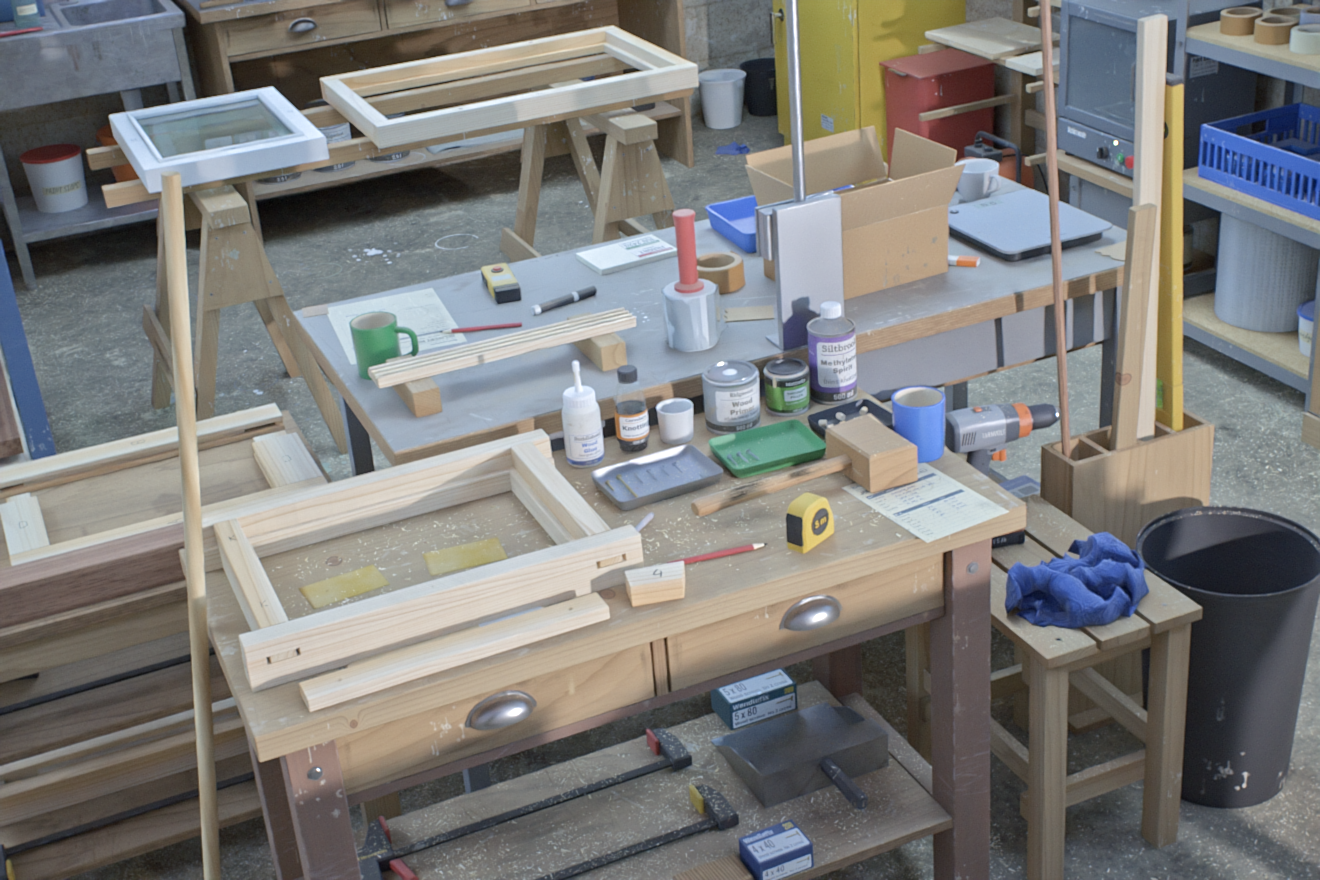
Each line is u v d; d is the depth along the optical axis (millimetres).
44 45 5786
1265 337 4605
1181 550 3175
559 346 3059
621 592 2432
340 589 2503
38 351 5575
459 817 2915
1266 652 2944
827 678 3145
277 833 2794
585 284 3322
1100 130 4870
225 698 3022
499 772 3383
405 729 2346
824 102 6272
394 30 6103
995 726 3009
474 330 3153
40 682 3093
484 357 2901
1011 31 5546
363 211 6594
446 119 4506
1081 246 3282
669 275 3328
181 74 6014
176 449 3330
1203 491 3275
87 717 2981
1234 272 4626
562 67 5081
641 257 3395
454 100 4987
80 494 3216
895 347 3118
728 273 3203
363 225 6445
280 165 4380
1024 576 2833
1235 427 4422
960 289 3142
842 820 2826
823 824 2821
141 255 6341
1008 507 2557
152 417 5039
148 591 2872
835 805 2862
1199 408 4534
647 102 4804
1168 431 3211
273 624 2297
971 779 2788
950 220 3382
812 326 2893
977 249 3314
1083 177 4939
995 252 3263
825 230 2899
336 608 2320
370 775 2352
